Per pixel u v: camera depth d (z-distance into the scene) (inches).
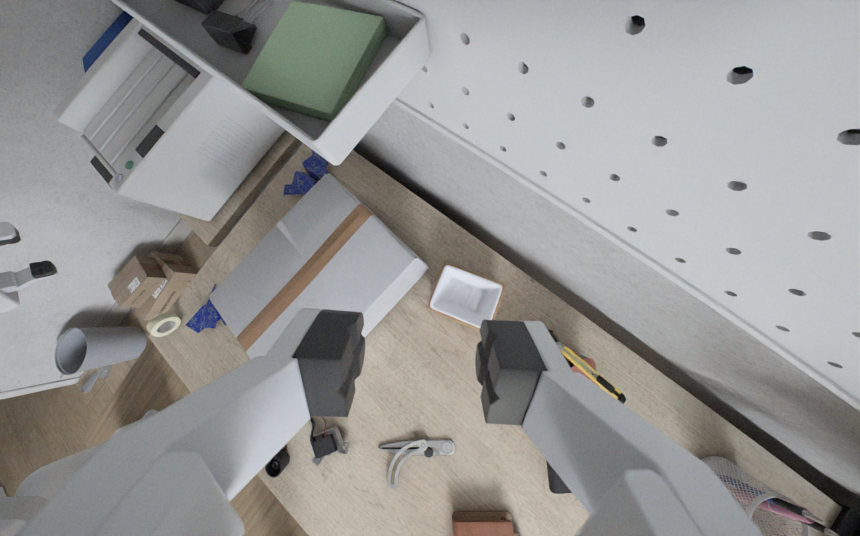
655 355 19.26
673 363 17.94
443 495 17.97
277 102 6.53
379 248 15.65
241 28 6.83
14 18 26.07
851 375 5.81
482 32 5.06
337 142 5.78
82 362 49.28
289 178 24.13
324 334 2.09
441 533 17.57
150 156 18.58
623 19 3.42
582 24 3.81
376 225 15.92
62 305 46.73
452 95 7.47
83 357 49.92
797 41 2.52
